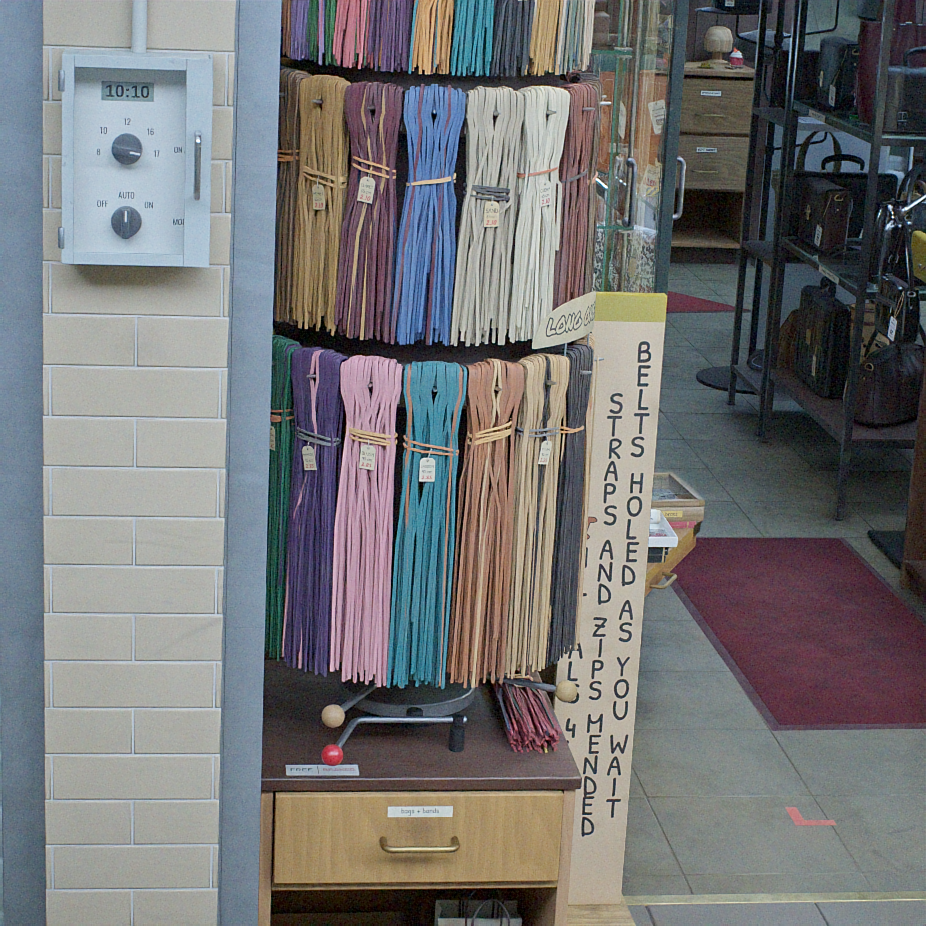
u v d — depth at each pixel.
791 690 4.777
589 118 2.866
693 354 8.025
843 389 6.411
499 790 3.009
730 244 9.815
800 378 6.672
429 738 3.115
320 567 2.915
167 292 2.580
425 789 2.987
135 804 2.755
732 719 4.612
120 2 2.480
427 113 2.731
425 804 2.986
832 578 5.549
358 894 3.498
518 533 2.915
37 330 2.636
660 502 4.667
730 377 7.274
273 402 2.923
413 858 3.007
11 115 2.562
